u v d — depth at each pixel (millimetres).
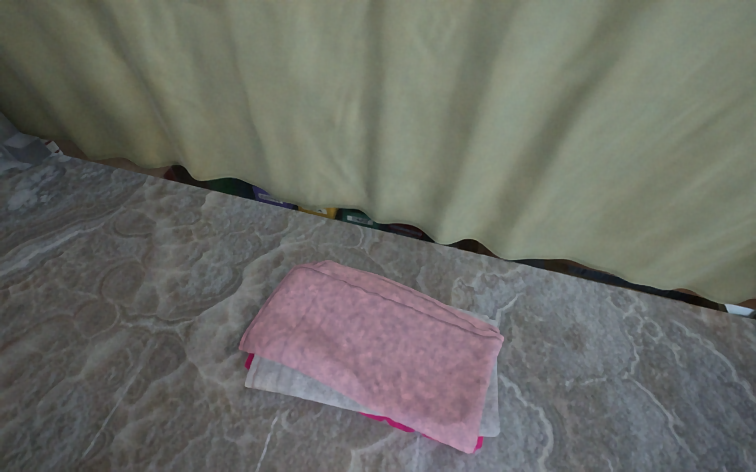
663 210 412
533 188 416
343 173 505
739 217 388
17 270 461
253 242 515
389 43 335
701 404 412
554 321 467
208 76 439
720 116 322
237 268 485
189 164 558
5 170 571
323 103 414
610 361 438
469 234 538
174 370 397
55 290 447
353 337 388
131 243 499
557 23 292
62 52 444
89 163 594
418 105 387
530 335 452
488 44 310
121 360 400
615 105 316
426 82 365
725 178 362
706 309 495
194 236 514
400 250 523
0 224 505
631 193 412
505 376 417
